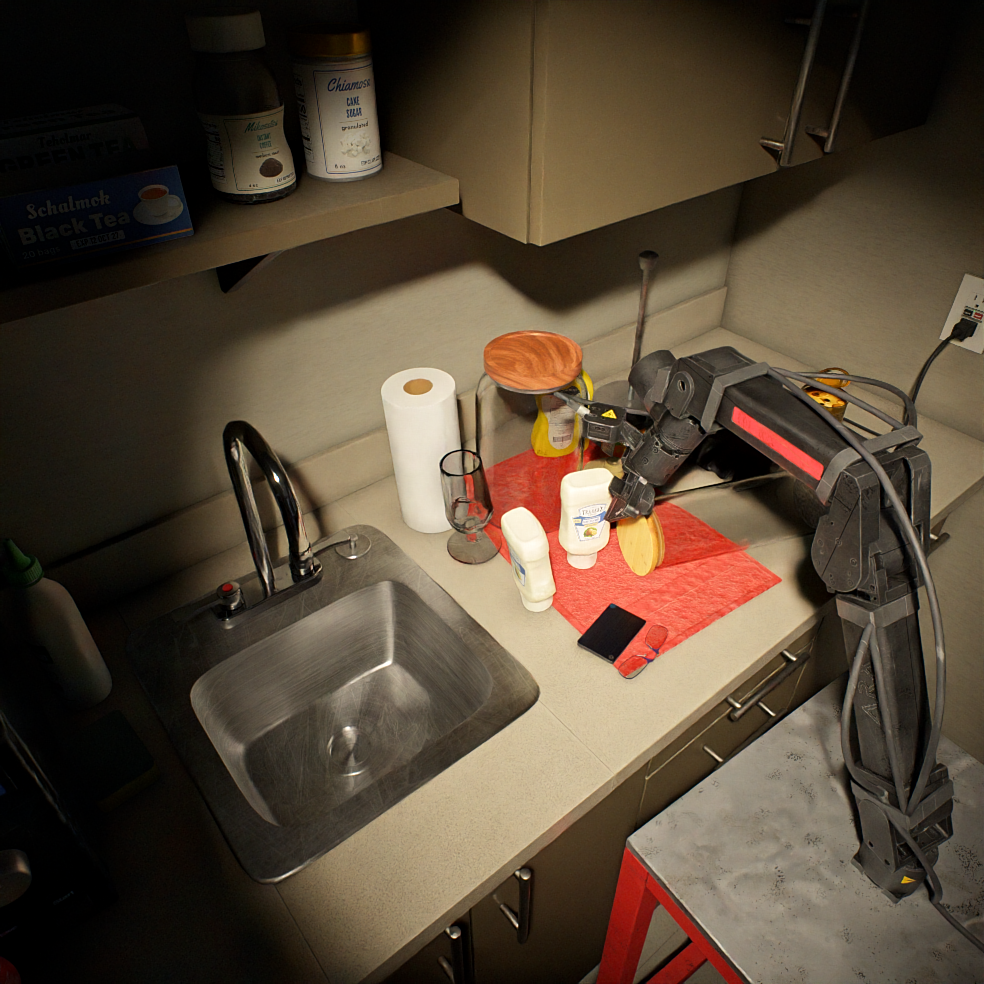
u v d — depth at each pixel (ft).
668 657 3.149
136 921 2.366
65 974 2.253
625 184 2.708
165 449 3.259
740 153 3.027
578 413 3.122
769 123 3.048
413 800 2.669
